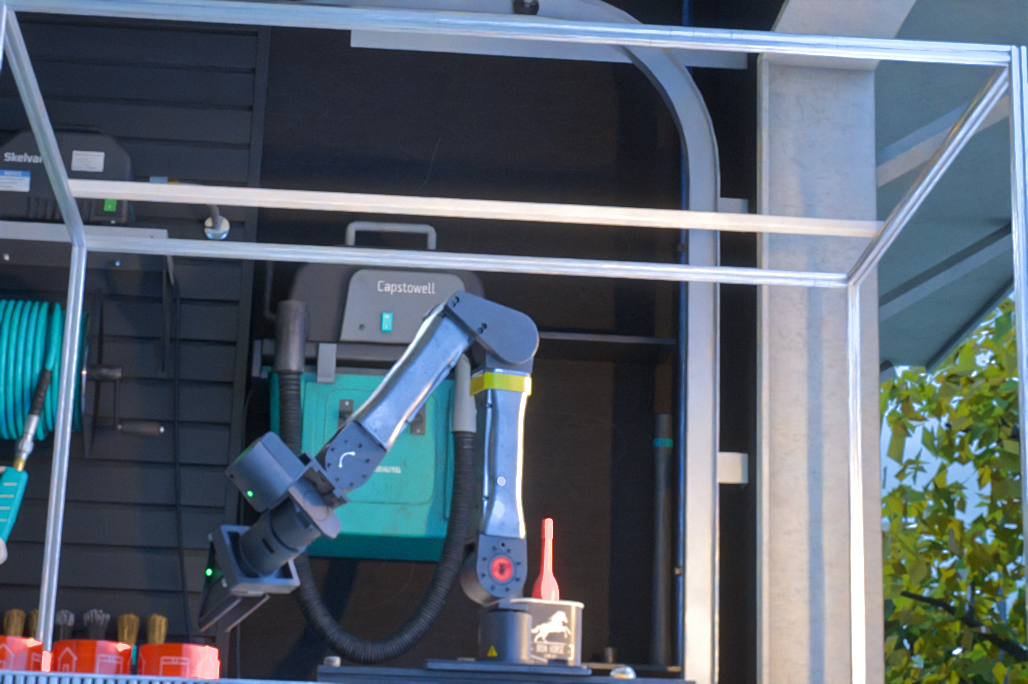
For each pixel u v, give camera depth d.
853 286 4.249
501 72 5.181
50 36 5.104
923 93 5.855
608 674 4.770
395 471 4.571
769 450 4.454
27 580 4.751
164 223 4.999
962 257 6.719
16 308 4.638
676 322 5.039
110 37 5.114
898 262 7.180
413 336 4.644
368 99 5.137
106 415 4.864
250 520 4.841
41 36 5.103
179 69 5.105
